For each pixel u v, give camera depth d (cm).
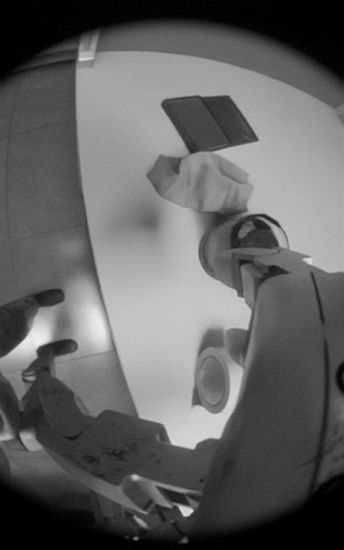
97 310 106.6
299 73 34.1
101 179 28.0
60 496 94.0
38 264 97.1
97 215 28.2
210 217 33.0
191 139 30.3
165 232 31.0
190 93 31.5
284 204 37.8
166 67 29.9
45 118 91.8
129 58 27.6
